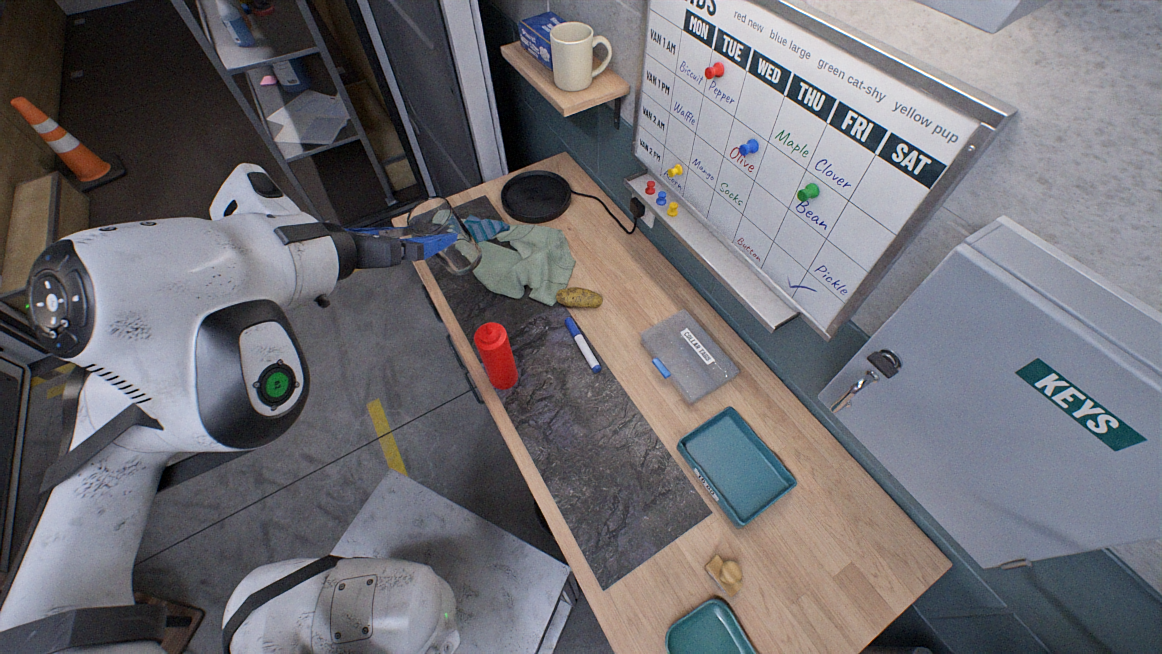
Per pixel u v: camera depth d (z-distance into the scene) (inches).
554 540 61.56
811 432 34.02
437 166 77.56
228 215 16.23
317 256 16.01
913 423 23.32
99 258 10.97
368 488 65.76
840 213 24.68
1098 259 16.82
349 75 129.01
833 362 30.85
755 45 24.71
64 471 13.15
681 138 33.49
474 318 40.10
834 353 30.41
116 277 11.04
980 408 19.87
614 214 47.21
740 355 37.74
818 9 21.61
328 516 63.74
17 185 93.08
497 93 65.89
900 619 36.89
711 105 29.45
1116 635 22.29
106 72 132.15
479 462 67.58
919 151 19.92
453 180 68.60
